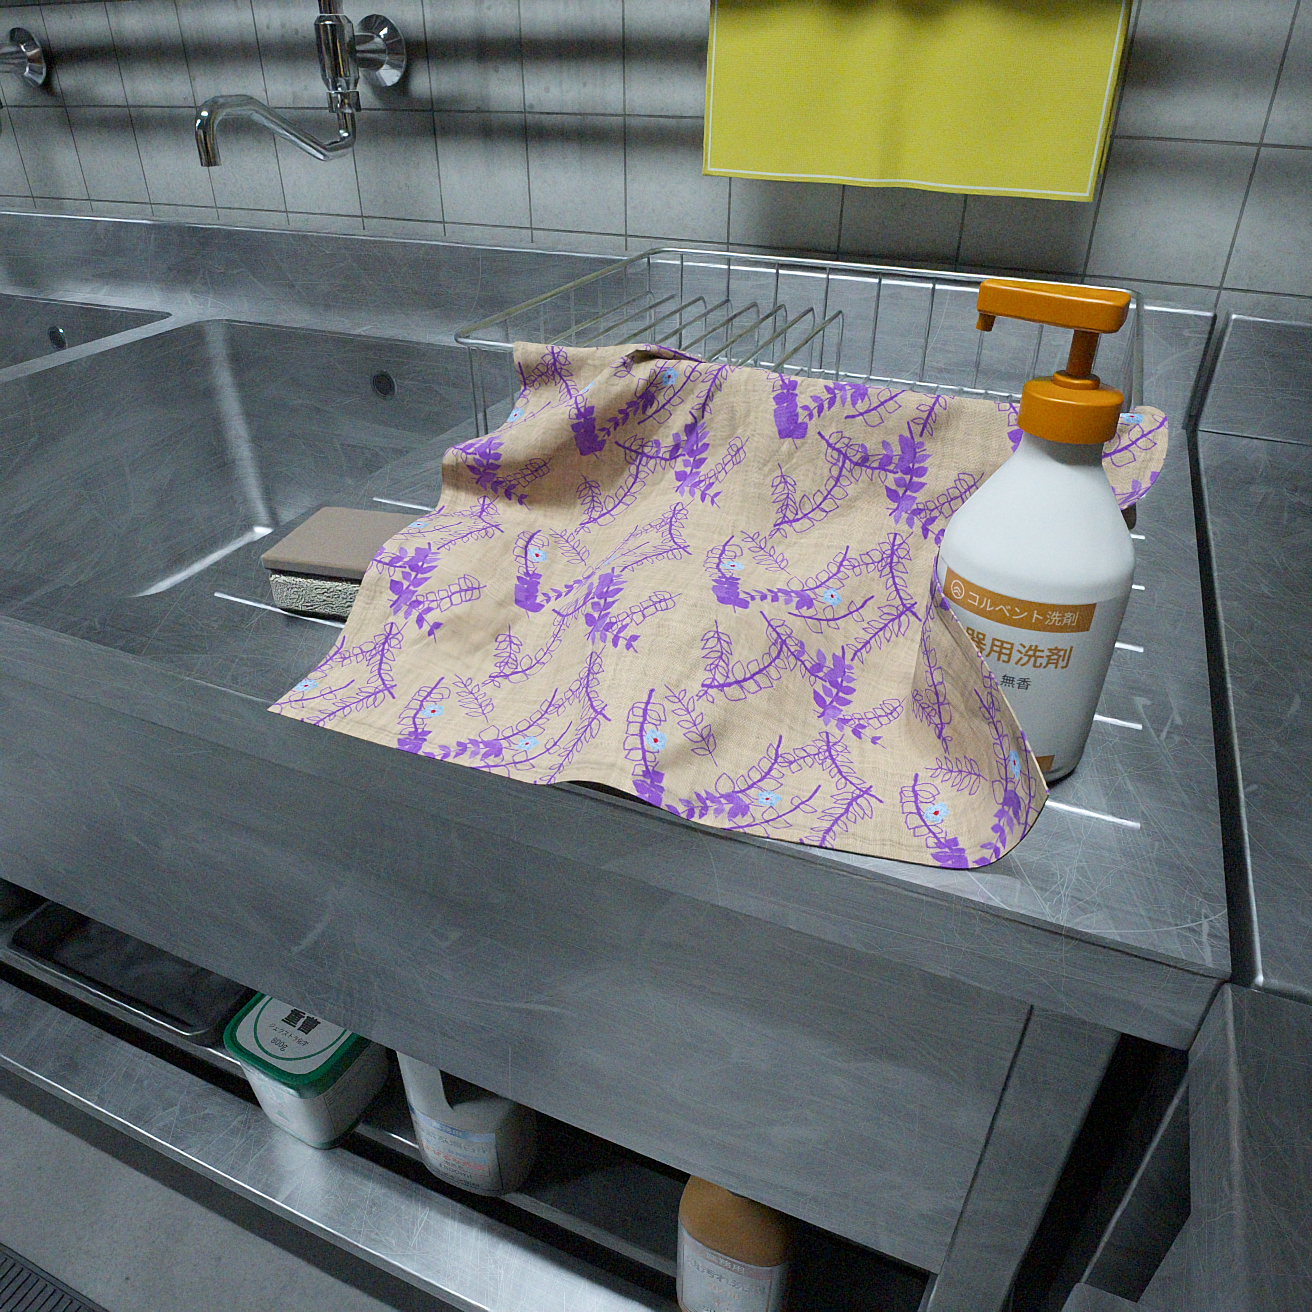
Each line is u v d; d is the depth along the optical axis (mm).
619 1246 848
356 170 976
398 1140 920
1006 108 672
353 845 513
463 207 950
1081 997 347
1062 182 681
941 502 463
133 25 993
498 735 423
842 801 386
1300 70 651
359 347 995
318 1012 625
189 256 1067
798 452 480
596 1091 538
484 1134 814
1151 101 694
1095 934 331
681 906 433
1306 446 731
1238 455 713
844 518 480
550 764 402
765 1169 511
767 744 407
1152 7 666
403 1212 860
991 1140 438
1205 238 722
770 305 841
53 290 1177
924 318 796
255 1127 927
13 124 1122
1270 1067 287
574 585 496
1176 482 668
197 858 588
